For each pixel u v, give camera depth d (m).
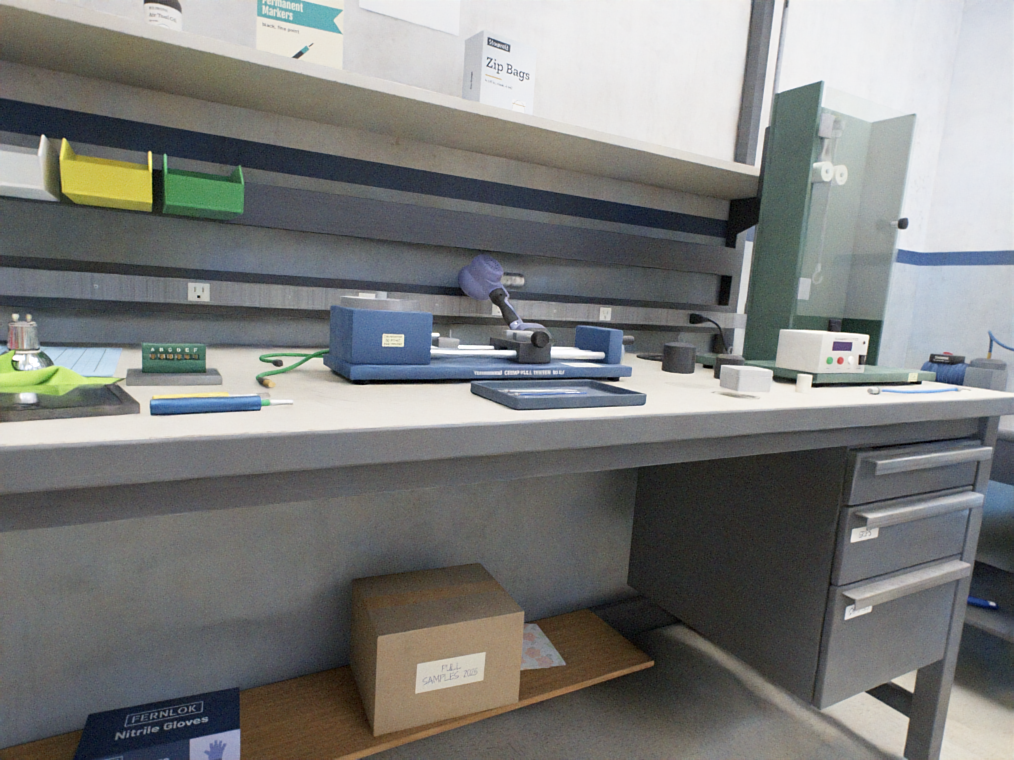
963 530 1.276
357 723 1.195
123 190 0.876
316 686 1.296
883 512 1.082
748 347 1.301
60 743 1.102
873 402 0.995
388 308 0.841
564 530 1.692
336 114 1.155
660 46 1.597
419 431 0.613
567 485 1.673
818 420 0.926
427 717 1.204
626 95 1.570
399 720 1.180
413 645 1.167
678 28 1.616
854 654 1.145
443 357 0.912
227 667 1.306
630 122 1.589
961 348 2.212
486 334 1.481
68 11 0.800
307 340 1.281
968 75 2.187
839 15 1.901
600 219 1.590
